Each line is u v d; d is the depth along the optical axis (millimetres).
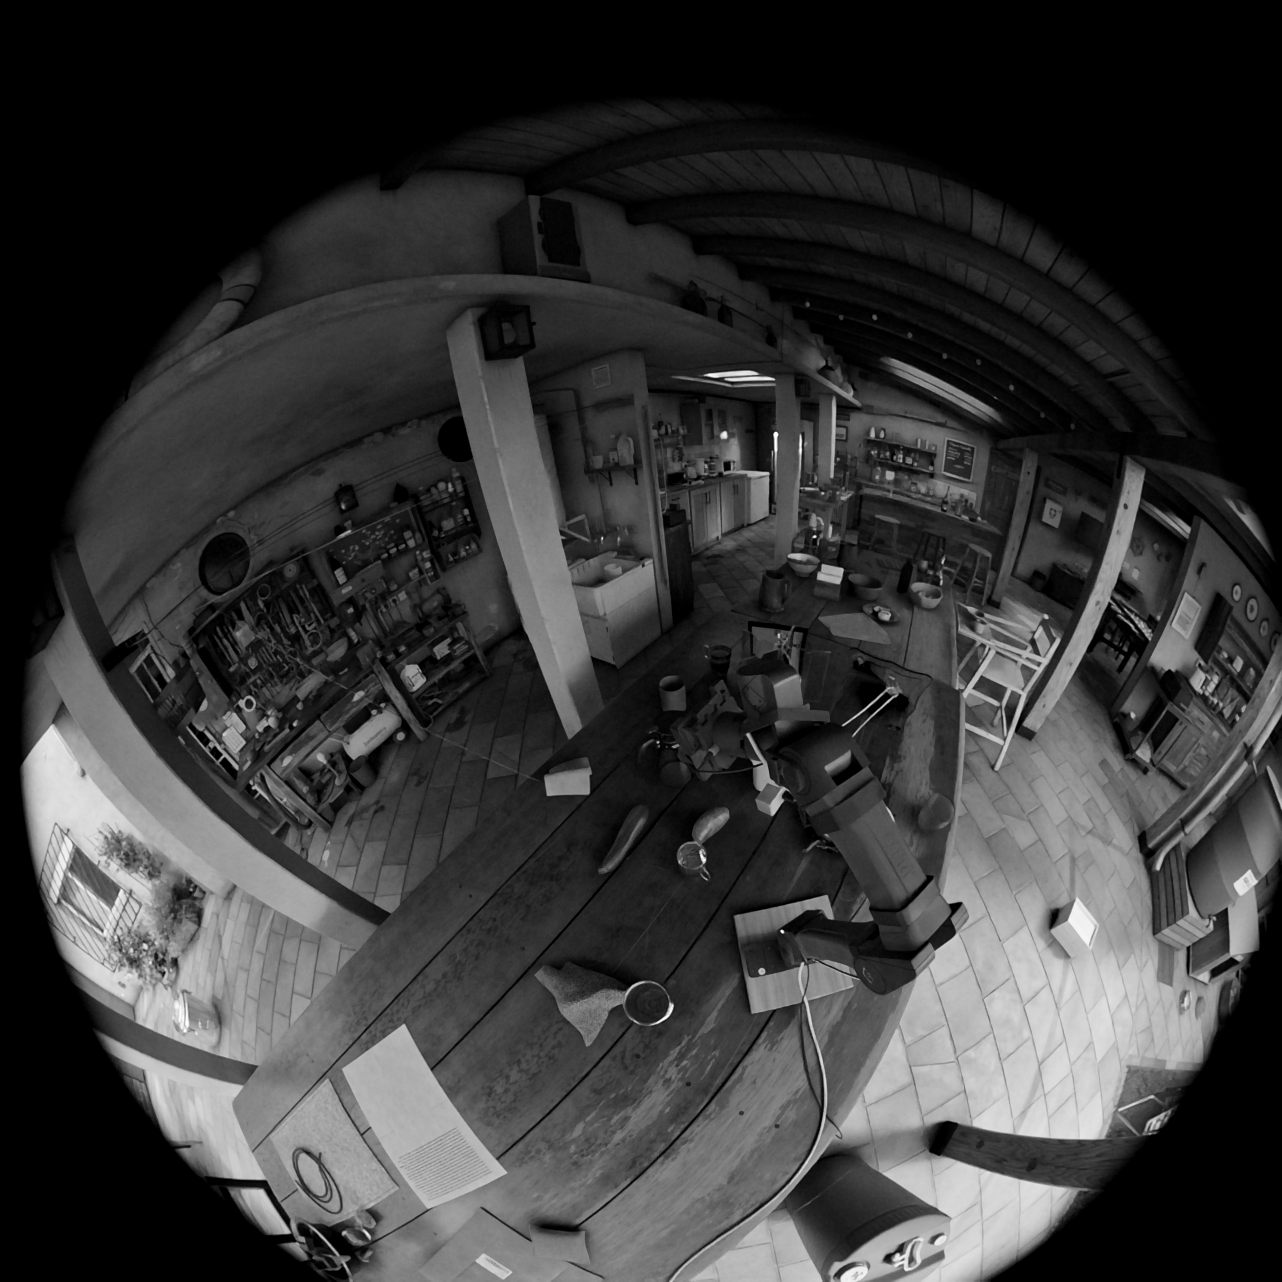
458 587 2686
